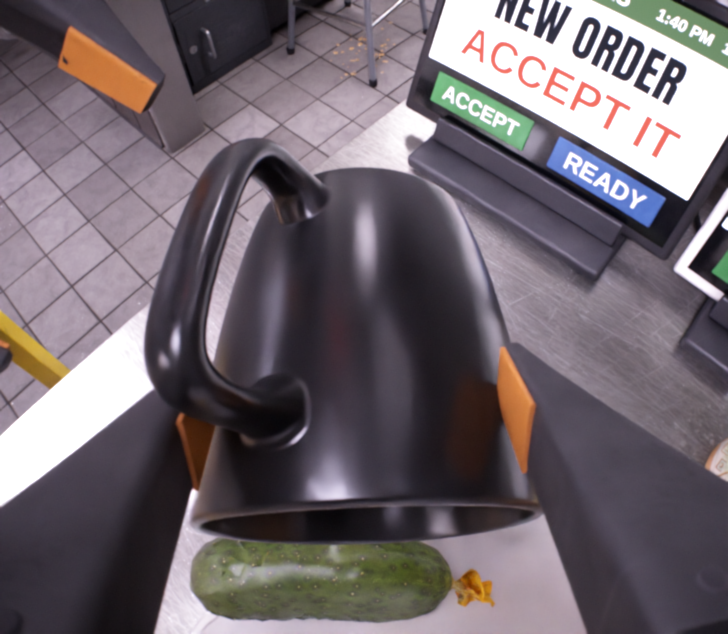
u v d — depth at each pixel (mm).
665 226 399
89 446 96
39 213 1583
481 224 449
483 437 130
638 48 359
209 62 1803
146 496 88
